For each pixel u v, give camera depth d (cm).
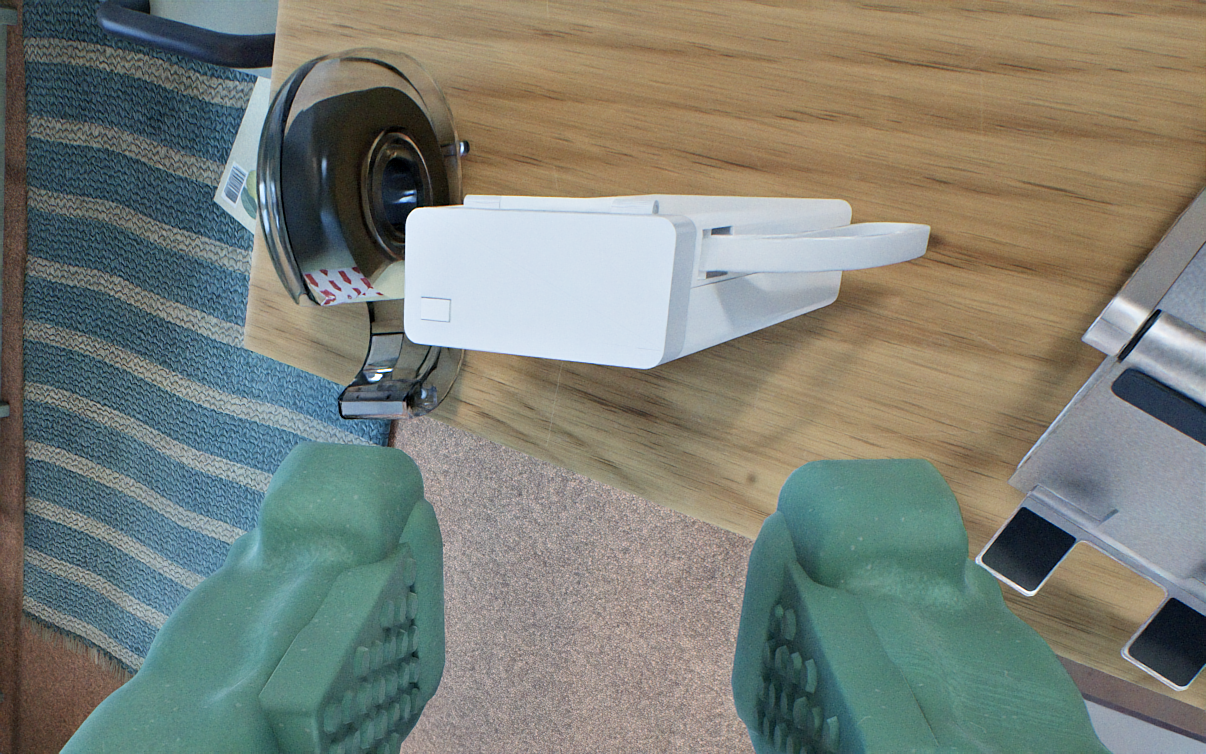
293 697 9.6
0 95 148.2
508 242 21.4
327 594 11.0
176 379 147.2
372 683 11.0
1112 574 28.0
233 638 10.7
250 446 143.5
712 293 21.8
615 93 31.0
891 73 27.2
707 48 29.4
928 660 9.5
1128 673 28.5
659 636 120.3
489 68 32.8
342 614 10.7
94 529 166.3
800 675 10.3
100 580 169.2
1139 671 28.4
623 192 31.8
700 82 29.7
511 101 32.8
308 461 11.7
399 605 11.5
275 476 11.9
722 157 30.0
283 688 9.7
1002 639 10.0
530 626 129.2
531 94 32.4
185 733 9.5
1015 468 28.5
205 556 154.7
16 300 160.7
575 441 35.1
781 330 30.6
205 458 148.7
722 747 120.3
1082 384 27.1
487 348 22.4
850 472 10.8
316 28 35.6
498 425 36.5
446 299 22.7
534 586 127.1
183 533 155.9
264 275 39.9
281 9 36.1
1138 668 28.4
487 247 21.7
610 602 122.3
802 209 25.5
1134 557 25.1
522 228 21.2
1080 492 24.6
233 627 10.8
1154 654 24.8
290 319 39.8
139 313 147.1
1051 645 29.3
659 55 30.1
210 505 151.2
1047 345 27.2
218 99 129.2
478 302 22.2
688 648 118.8
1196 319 24.9
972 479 29.1
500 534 127.4
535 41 31.8
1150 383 18.2
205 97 130.1
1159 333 17.8
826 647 9.8
